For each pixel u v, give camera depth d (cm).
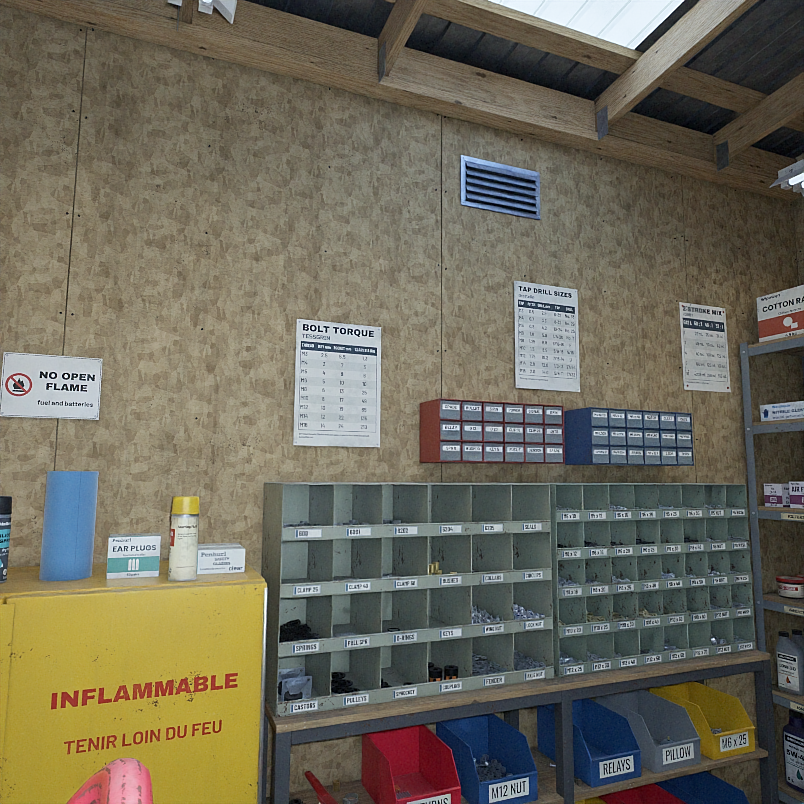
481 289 237.0
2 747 126.2
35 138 183.7
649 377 264.2
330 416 207.9
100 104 191.6
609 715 216.3
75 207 185.8
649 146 266.3
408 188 229.6
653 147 267.1
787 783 257.2
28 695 129.2
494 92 239.6
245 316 201.6
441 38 230.1
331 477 206.7
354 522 193.9
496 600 202.9
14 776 126.8
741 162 289.4
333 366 210.2
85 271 184.9
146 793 33.3
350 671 199.8
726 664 218.0
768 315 277.9
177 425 190.1
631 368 261.0
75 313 182.7
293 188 212.6
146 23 190.8
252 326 202.1
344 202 219.2
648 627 213.0
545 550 204.0
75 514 151.1
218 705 142.9
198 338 195.3
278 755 158.1
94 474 156.0
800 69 250.3
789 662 258.4
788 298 269.7
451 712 177.3
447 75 232.1
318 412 206.5
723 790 232.0
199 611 143.5
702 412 273.6
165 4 194.7
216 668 143.6
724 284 287.5
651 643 220.1
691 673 211.9
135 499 183.4
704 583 224.4
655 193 277.1
